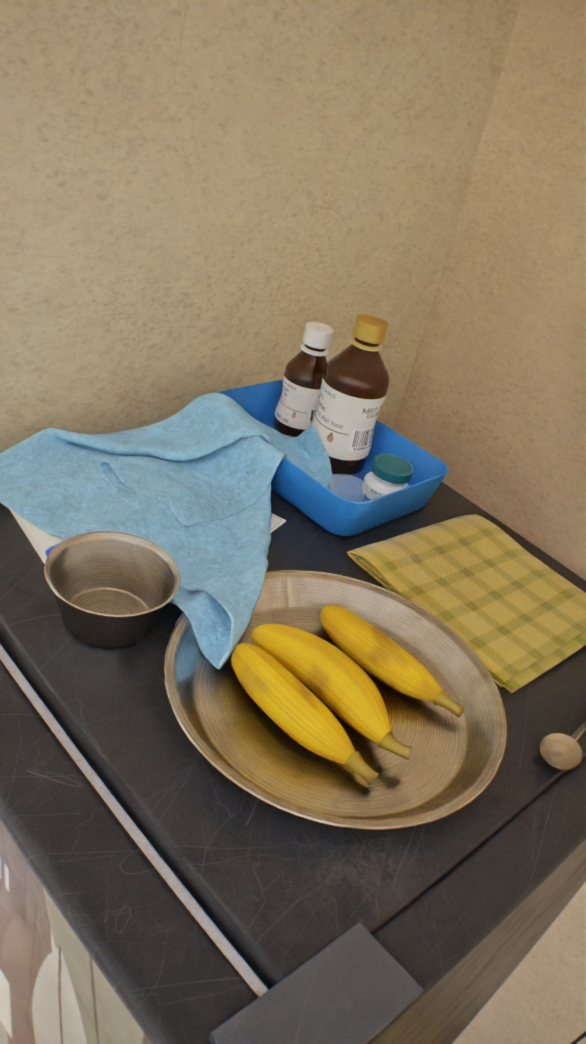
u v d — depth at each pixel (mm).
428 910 427
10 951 503
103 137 663
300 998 364
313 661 529
